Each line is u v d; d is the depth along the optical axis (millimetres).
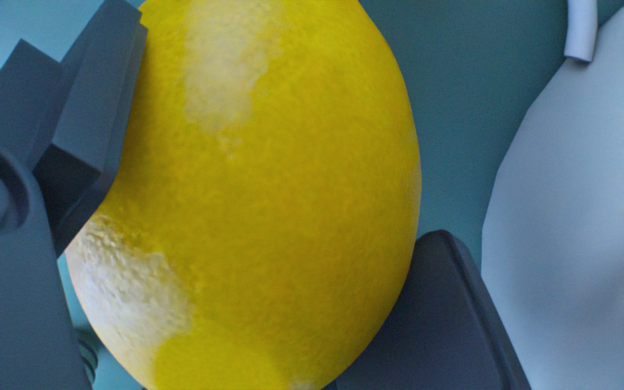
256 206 74
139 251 75
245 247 74
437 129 135
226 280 74
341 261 79
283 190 75
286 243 75
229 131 74
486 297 100
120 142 56
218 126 74
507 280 126
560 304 106
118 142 56
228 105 75
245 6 81
